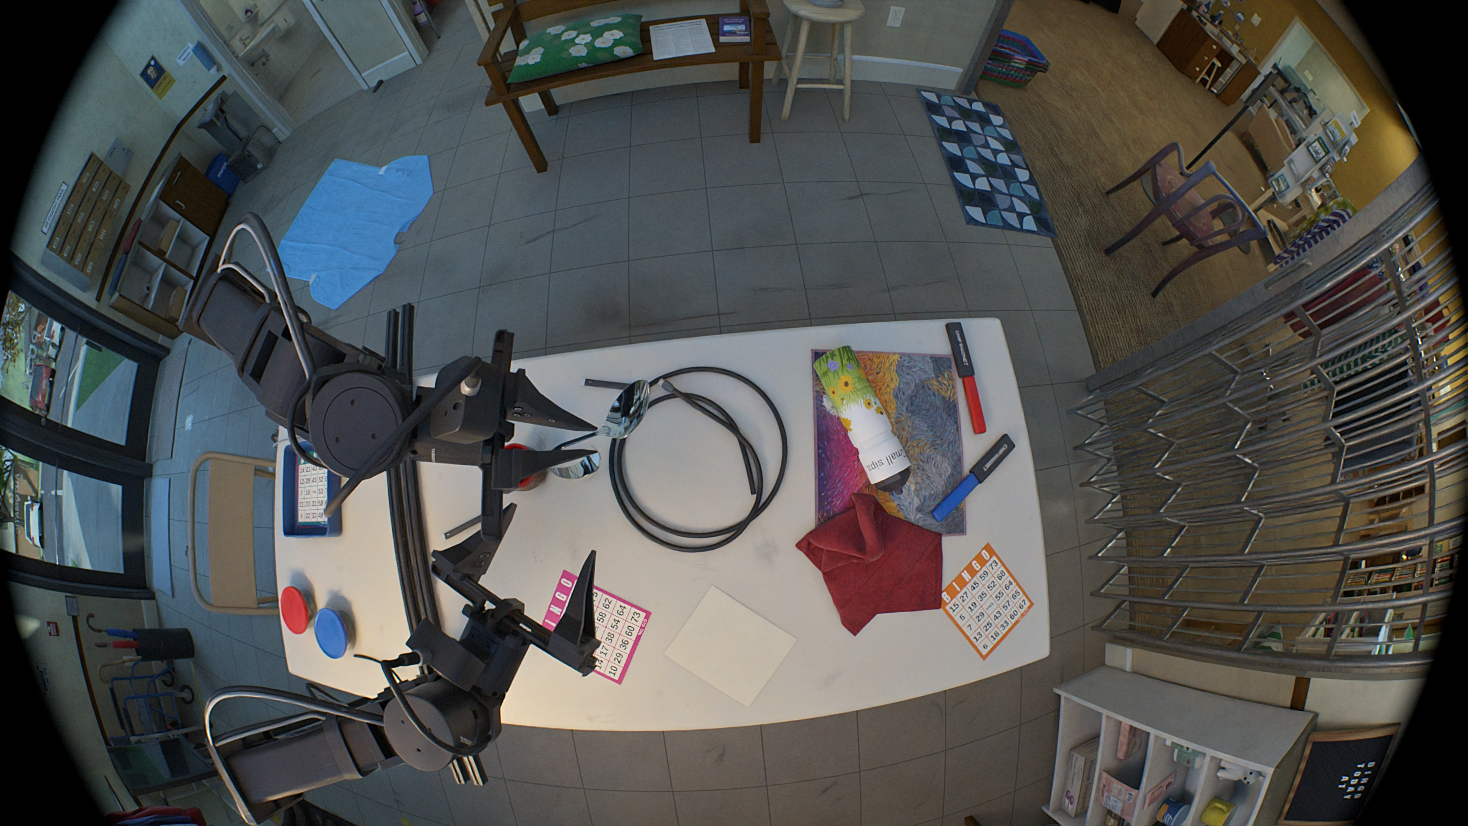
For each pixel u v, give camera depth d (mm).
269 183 1879
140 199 959
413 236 1641
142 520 1288
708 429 671
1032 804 1080
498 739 1192
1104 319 1513
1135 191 1704
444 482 656
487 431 247
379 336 1532
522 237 1610
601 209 1628
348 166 1801
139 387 1352
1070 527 1330
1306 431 420
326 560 622
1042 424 1416
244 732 171
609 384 681
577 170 1682
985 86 1842
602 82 1719
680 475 656
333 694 1191
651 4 1352
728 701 581
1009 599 603
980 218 1603
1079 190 1677
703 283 1543
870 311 1513
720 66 1718
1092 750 998
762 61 1284
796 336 702
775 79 1745
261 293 303
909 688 578
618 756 1190
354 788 1083
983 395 678
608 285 1548
